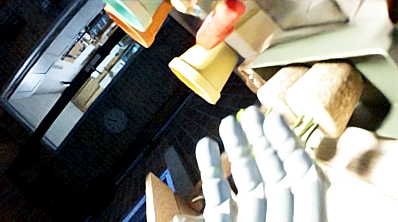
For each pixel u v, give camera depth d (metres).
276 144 0.154
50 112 2.526
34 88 5.029
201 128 1.569
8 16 3.828
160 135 2.519
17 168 2.493
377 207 0.388
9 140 3.820
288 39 0.432
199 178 1.082
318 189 0.132
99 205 2.244
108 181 2.331
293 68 0.453
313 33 0.367
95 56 2.558
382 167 0.344
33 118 6.157
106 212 2.084
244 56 0.648
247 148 0.186
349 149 0.425
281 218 0.140
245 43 0.577
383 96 0.351
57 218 2.543
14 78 3.917
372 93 0.367
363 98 0.398
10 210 2.612
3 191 2.772
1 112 3.888
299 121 0.378
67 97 2.542
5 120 3.905
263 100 0.472
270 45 0.499
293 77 0.444
